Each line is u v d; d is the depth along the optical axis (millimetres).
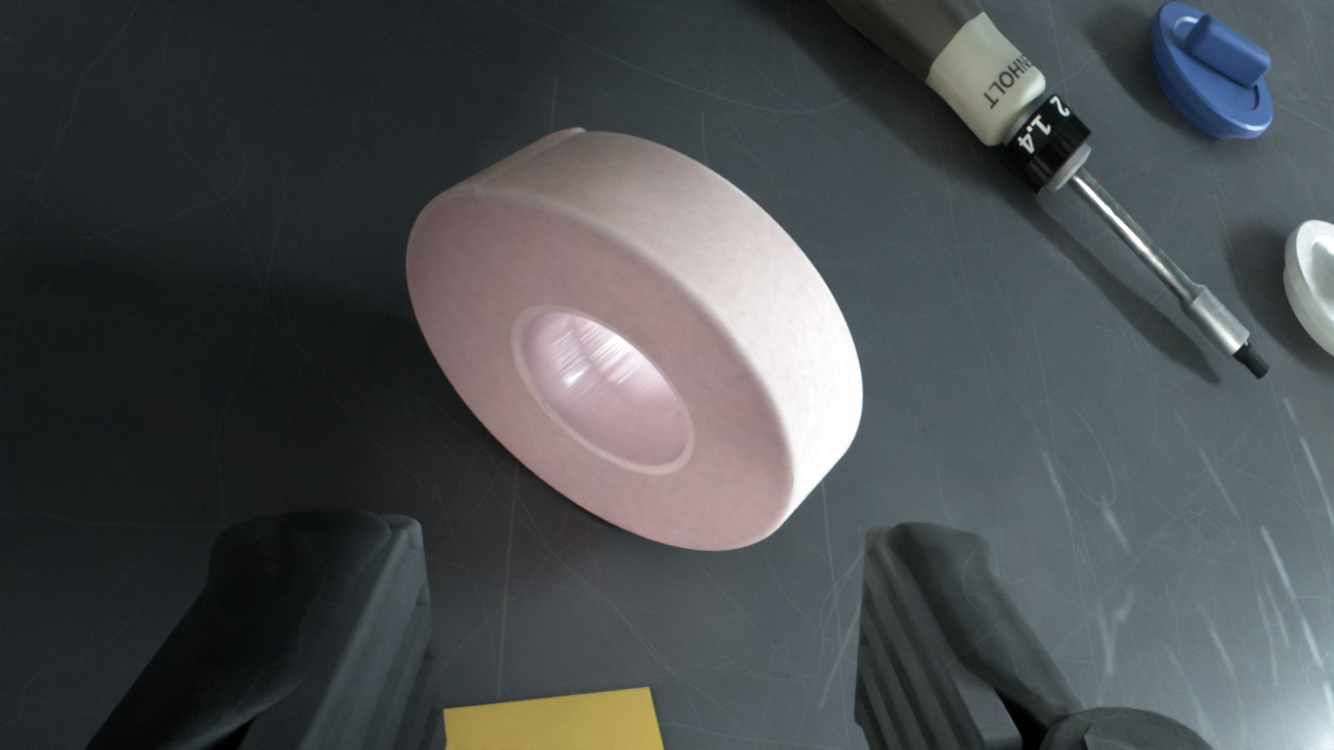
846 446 206
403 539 94
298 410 183
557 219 160
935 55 308
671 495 197
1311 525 364
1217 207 407
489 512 197
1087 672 274
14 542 154
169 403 172
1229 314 354
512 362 184
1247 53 417
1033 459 292
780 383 175
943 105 326
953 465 273
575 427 193
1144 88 407
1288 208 444
